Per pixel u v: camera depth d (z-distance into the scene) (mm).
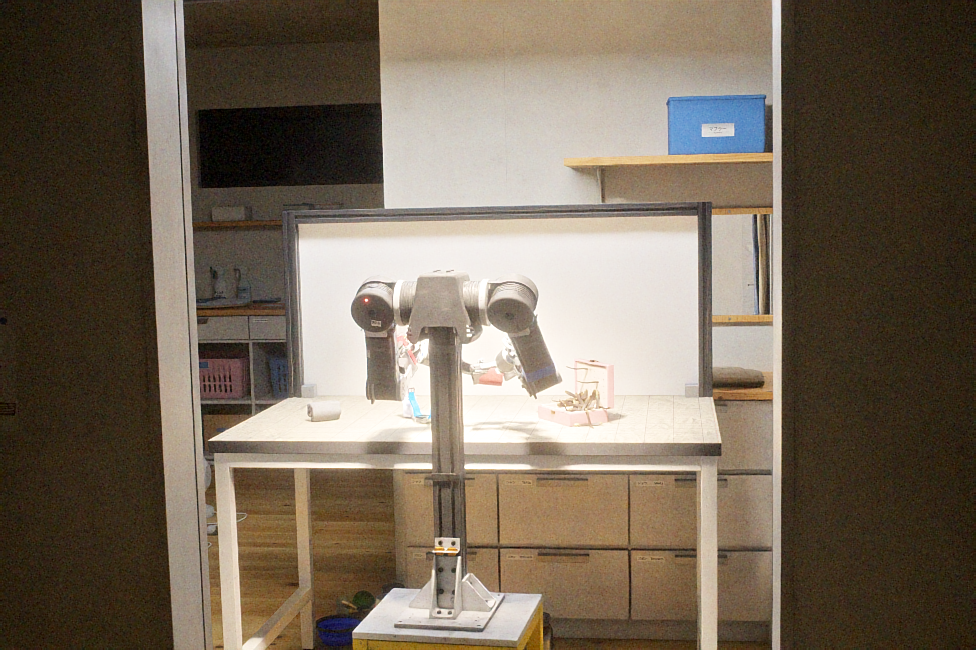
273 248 7281
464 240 3804
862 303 1862
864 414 1879
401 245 3832
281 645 4056
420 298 2772
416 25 4327
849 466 1890
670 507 3945
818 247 1862
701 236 3665
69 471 2056
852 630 1915
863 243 1853
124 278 2009
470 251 3805
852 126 1837
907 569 1894
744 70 4199
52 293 2028
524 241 3779
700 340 3696
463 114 4338
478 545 4057
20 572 2087
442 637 2719
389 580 4734
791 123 1841
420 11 4320
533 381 2883
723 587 3950
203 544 2196
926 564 1890
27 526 2077
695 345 3740
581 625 4060
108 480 2049
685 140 3979
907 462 1878
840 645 1920
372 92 7110
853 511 1896
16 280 2034
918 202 1836
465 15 4302
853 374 1875
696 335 3736
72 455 2053
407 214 3788
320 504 5957
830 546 1906
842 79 1832
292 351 3883
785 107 1839
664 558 3964
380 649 2753
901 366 1864
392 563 4957
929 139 1825
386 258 3843
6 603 2097
